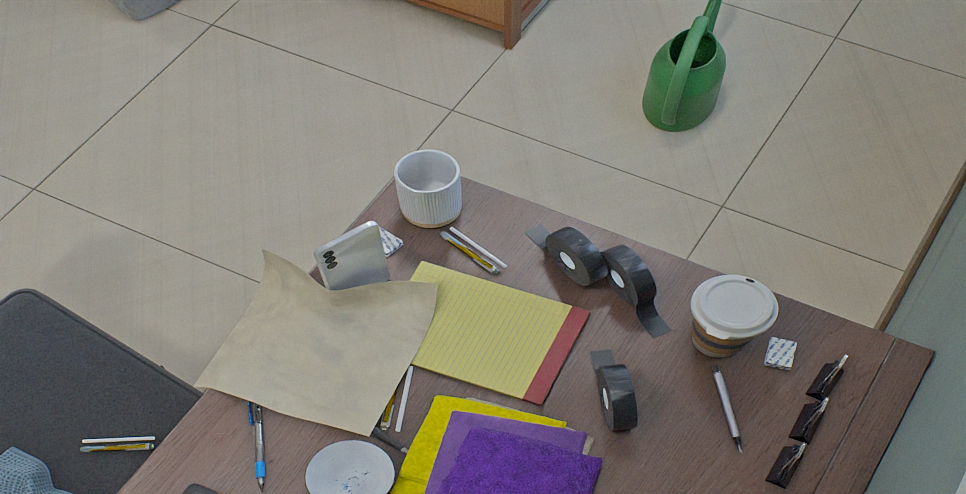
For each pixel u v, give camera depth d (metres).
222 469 1.264
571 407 1.302
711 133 2.429
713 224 2.301
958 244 1.748
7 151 2.417
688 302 1.377
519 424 1.263
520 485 1.215
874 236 2.281
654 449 1.273
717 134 2.427
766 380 1.319
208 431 1.289
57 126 2.453
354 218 2.315
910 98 2.477
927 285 1.827
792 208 2.320
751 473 1.257
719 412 1.297
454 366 1.324
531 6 2.528
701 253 2.263
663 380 1.320
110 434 1.578
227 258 2.265
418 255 1.417
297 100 2.488
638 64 2.537
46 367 1.637
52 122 2.459
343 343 1.339
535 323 1.354
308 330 1.343
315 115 2.464
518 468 1.223
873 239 2.277
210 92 2.503
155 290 2.225
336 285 1.322
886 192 2.340
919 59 2.539
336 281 1.313
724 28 2.595
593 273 1.336
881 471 1.229
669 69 2.294
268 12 2.634
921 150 2.399
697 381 1.319
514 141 2.421
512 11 2.436
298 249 2.275
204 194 2.352
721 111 2.462
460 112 2.466
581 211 2.320
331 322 1.351
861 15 2.614
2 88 2.513
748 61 2.540
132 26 2.613
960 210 2.009
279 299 1.389
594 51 2.560
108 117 2.465
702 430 1.285
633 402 1.224
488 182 2.362
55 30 2.608
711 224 2.301
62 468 1.557
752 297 1.249
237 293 2.219
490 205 1.458
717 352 1.310
